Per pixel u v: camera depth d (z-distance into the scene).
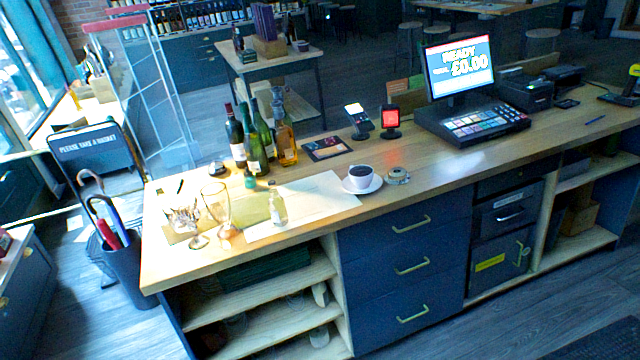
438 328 1.953
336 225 1.316
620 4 5.753
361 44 7.716
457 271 1.732
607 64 4.940
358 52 7.170
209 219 1.411
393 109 1.717
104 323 2.262
